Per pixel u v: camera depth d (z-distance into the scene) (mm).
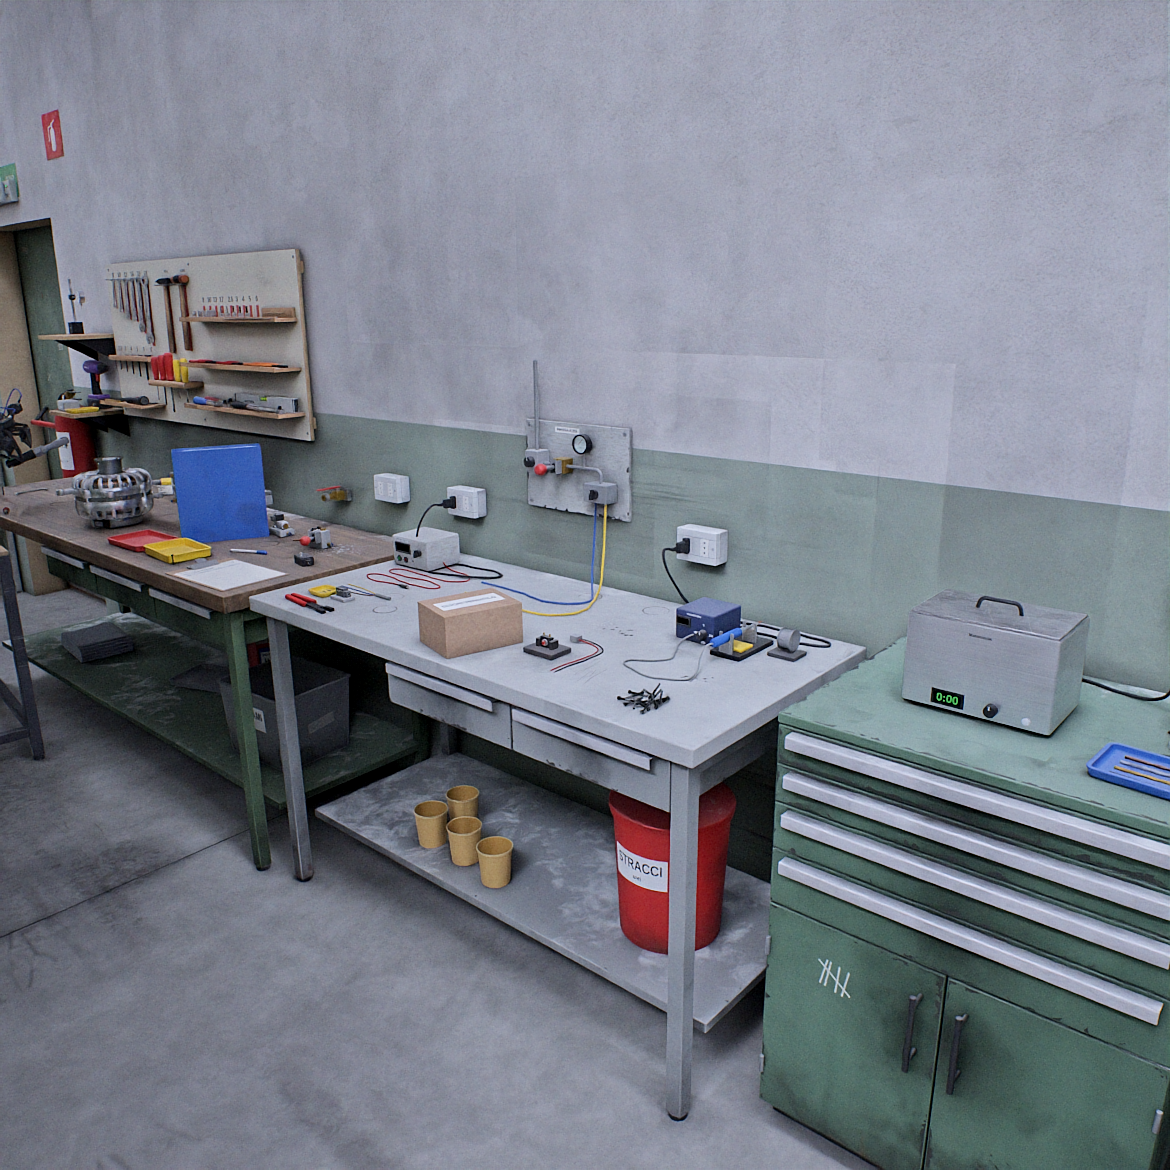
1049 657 1650
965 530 2079
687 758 1799
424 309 3040
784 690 2047
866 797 1730
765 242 2237
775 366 2290
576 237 2590
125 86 3931
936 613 1772
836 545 2288
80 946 2671
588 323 2627
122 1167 1974
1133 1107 1529
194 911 2828
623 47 2367
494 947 2665
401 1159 1998
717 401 2416
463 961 2609
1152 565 1854
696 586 2583
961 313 1986
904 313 2063
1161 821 1420
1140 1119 1526
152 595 3039
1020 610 1749
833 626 2341
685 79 2277
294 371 3519
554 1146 2027
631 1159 1994
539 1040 2325
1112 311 1803
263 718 3206
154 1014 2413
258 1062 2259
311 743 3278
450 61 2744
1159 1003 1465
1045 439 1932
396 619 2526
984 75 1856
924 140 1956
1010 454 1984
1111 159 1748
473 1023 2383
